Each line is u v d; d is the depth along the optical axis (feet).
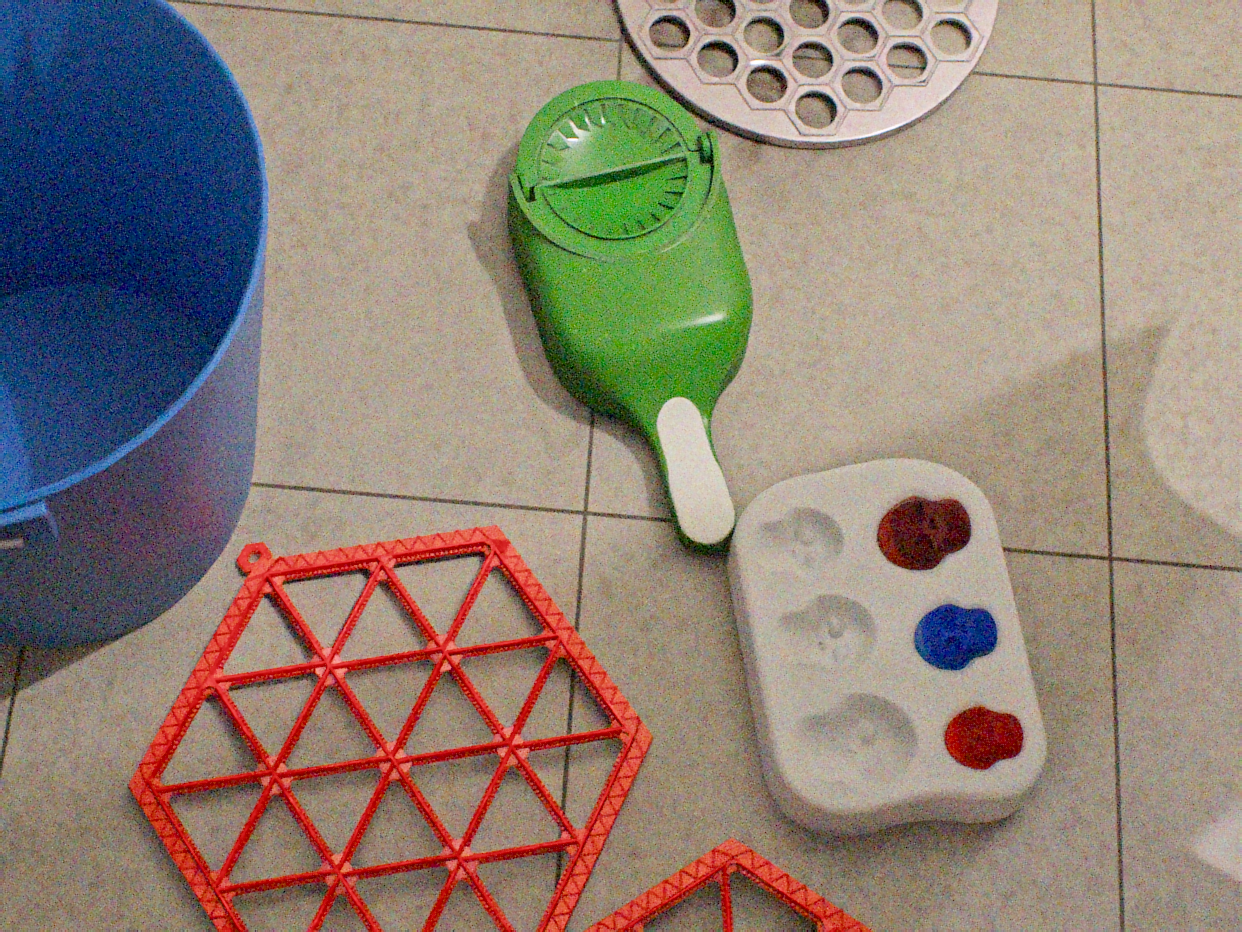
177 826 3.588
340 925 3.582
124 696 3.723
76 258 3.961
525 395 3.994
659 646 3.808
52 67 3.545
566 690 3.767
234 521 3.794
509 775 3.700
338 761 3.695
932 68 4.296
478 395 3.989
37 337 3.973
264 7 4.312
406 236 4.117
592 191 4.058
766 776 3.699
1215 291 4.157
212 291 3.834
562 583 3.847
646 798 3.696
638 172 4.066
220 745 3.696
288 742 3.657
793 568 3.759
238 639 3.755
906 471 3.831
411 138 4.206
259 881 3.550
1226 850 3.710
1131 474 3.990
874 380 4.043
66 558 3.266
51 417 3.910
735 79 4.264
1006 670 3.689
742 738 3.748
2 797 3.641
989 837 3.698
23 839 3.614
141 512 3.262
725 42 4.306
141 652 3.756
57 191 3.805
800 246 4.149
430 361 4.012
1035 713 3.661
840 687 3.662
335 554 3.822
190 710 3.680
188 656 3.757
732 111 4.235
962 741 3.617
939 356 4.070
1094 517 3.951
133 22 3.392
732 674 3.794
